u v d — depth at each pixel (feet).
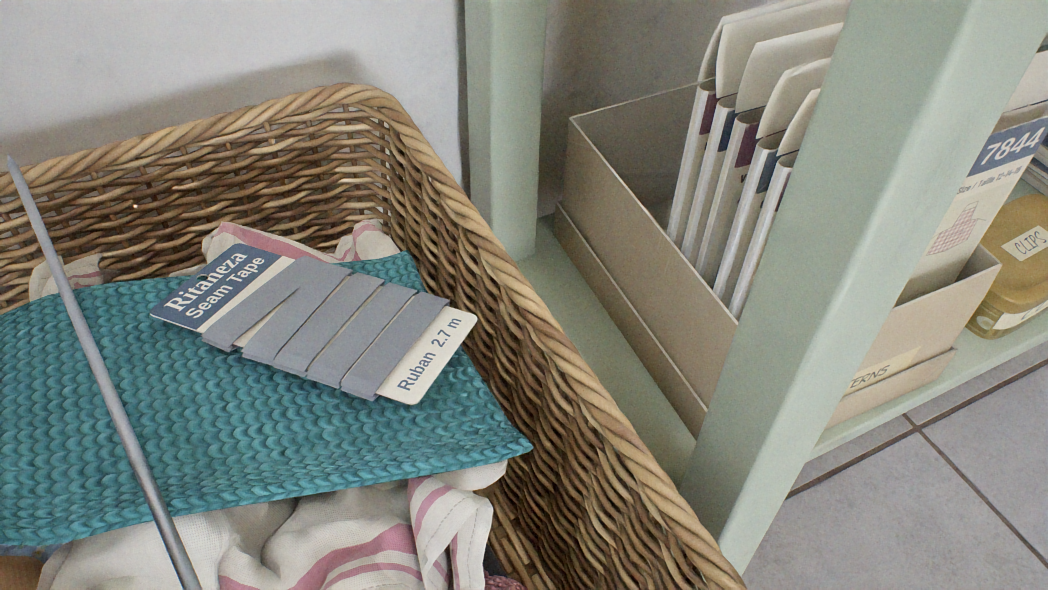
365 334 1.021
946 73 0.700
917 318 1.567
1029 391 2.734
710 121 1.418
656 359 1.789
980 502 2.462
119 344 1.022
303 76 1.649
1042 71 1.306
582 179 1.880
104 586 0.881
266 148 1.500
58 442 0.888
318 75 1.664
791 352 1.028
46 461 0.866
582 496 1.227
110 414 0.850
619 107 1.889
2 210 1.337
